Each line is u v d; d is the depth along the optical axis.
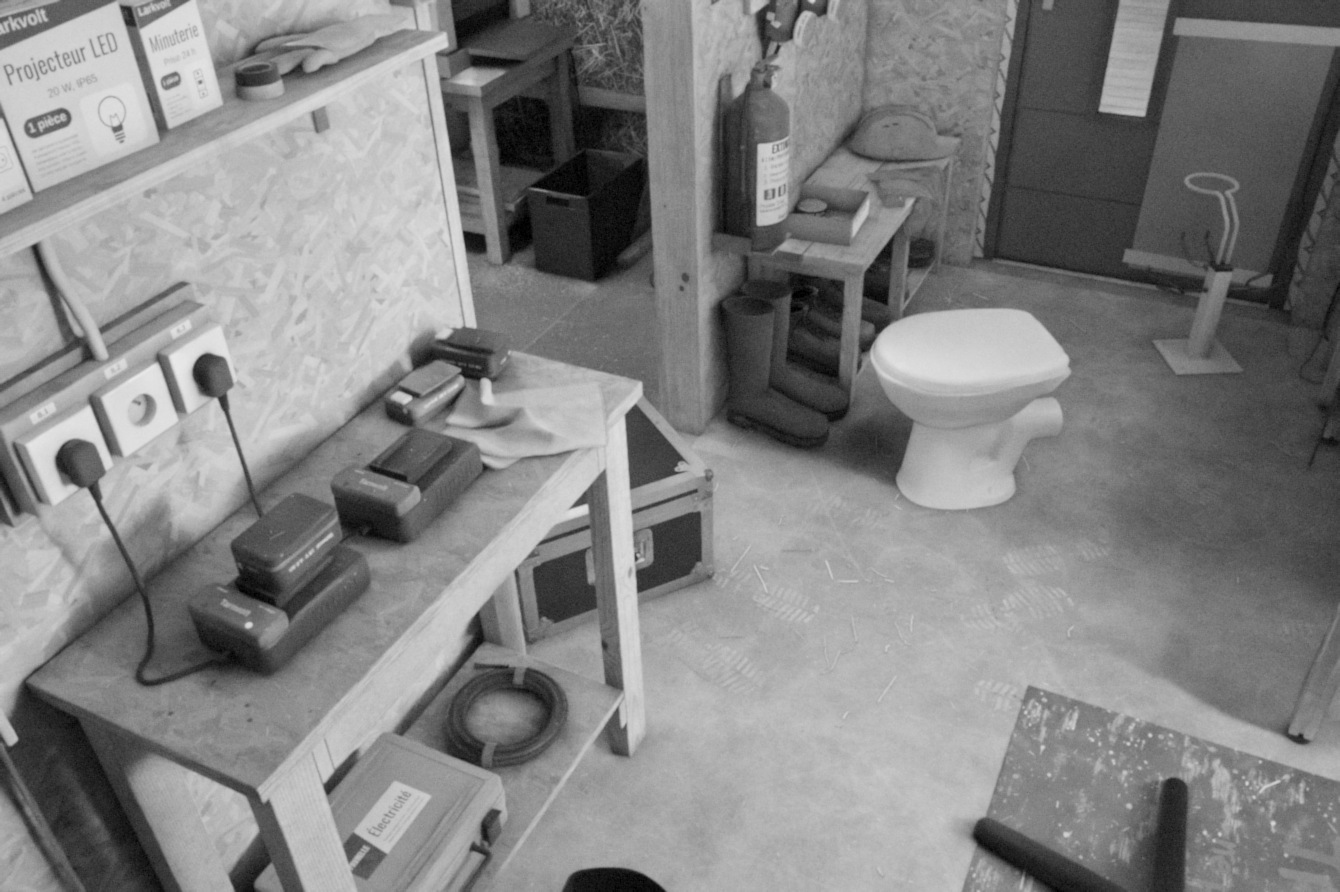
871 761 2.259
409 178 1.786
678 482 2.504
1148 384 3.327
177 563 1.520
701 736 2.326
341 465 1.689
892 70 3.706
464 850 1.812
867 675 2.444
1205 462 3.013
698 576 2.687
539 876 2.076
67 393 1.260
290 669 1.354
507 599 2.249
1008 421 2.849
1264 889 2.000
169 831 1.543
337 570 1.415
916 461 2.879
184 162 1.175
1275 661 2.435
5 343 1.238
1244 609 2.565
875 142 3.551
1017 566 2.708
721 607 2.631
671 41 2.580
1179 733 2.285
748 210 2.836
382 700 1.430
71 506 1.365
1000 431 2.883
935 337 2.756
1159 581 2.649
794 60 3.159
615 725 2.208
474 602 1.578
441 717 2.132
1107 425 3.166
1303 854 2.053
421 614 1.424
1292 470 2.971
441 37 1.495
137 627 1.423
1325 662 2.128
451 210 1.897
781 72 3.093
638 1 4.006
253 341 1.569
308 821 1.349
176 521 1.521
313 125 1.573
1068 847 2.083
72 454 1.234
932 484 2.873
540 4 4.155
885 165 3.534
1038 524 2.831
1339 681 2.137
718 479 3.029
